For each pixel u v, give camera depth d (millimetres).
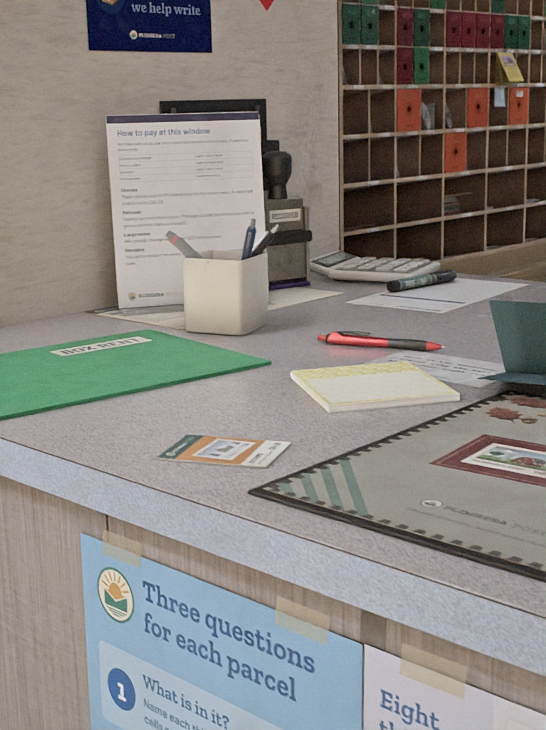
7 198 1322
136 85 1437
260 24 1582
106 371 1084
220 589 765
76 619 899
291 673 730
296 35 1639
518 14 4493
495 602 586
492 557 632
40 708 964
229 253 1310
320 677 712
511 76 4327
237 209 1432
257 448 841
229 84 1555
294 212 1543
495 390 999
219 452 834
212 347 1179
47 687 950
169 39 1464
